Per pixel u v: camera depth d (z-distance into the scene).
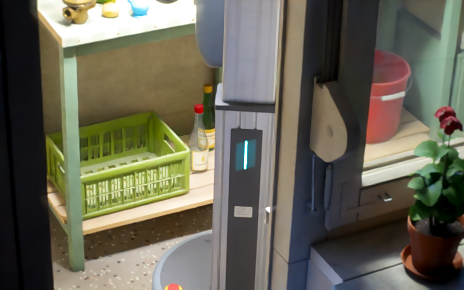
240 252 3.188
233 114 2.977
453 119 2.219
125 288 3.801
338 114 2.234
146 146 4.183
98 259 3.929
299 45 2.259
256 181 3.070
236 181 3.074
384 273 2.427
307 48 2.253
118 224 3.850
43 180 1.091
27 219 1.104
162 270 3.461
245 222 3.137
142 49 4.095
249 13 2.851
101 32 3.445
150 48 4.108
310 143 2.361
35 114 1.054
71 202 3.723
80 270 3.869
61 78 3.522
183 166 3.931
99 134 4.065
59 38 3.424
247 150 3.025
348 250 2.493
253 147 3.019
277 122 2.398
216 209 3.125
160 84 4.199
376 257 2.474
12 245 1.111
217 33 3.000
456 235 2.355
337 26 2.261
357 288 2.382
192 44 4.179
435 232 2.391
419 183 2.359
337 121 2.243
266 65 2.919
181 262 3.498
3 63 1.022
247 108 2.964
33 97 1.045
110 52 4.042
